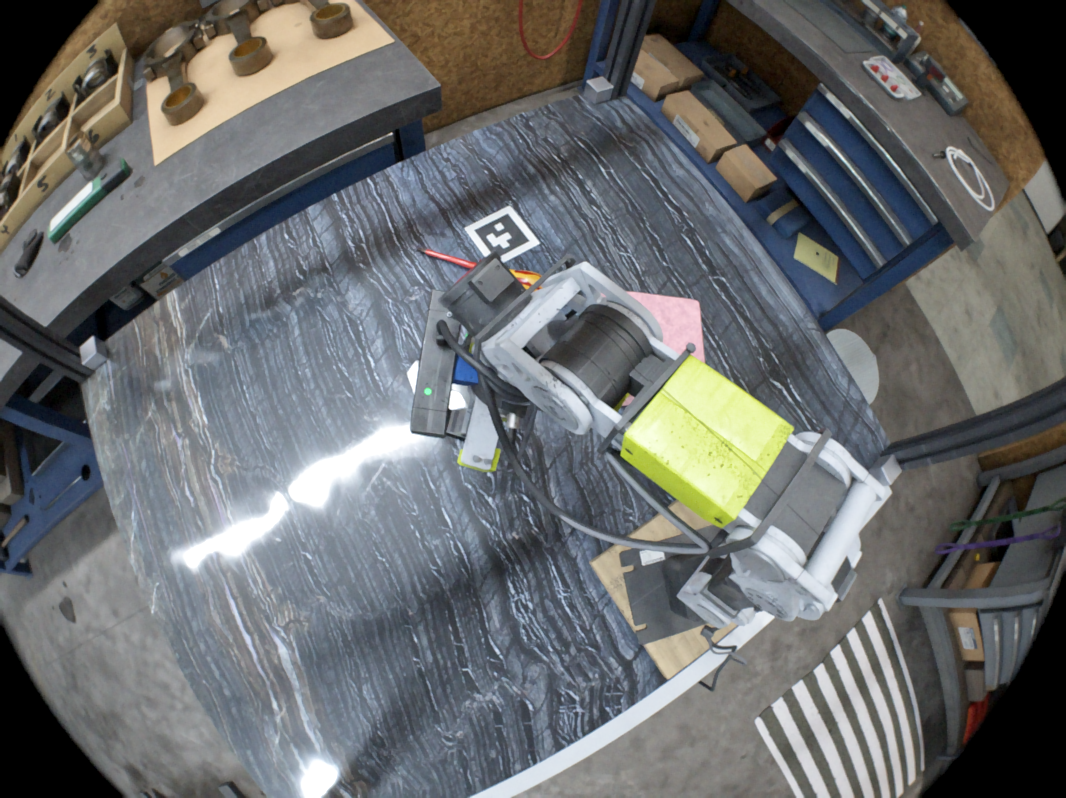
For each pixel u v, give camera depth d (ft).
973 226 2.536
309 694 1.712
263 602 1.809
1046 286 6.791
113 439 1.926
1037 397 1.146
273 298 2.197
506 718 1.758
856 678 4.231
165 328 2.111
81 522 4.090
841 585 0.852
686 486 0.823
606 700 1.805
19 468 3.471
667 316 2.226
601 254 2.384
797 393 2.261
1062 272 7.322
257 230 2.621
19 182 1.797
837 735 4.026
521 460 2.075
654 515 2.047
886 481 2.063
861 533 4.775
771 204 4.969
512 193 2.451
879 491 0.739
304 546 1.898
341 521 1.943
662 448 0.837
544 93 6.197
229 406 2.035
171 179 2.085
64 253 1.923
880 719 4.061
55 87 1.778
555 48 5.483
